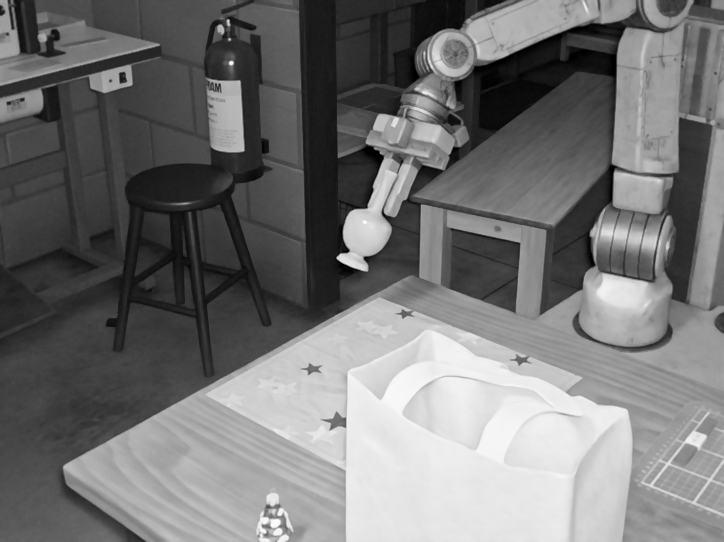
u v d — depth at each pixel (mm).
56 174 3375
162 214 3422
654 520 1082
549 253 2656
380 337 1428
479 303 1519
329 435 1221
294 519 1087
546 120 3289
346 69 4336
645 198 1575
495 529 861
